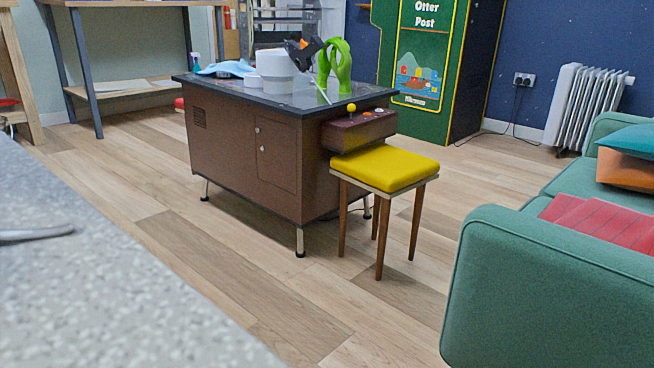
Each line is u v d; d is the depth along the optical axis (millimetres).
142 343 166
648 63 2717
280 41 4208
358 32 4137
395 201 2298
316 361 1301
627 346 786
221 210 2142
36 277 200
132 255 219
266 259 1774
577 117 2959
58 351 161
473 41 2921
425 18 2929
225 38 6172
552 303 858
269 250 1835
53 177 300
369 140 1649
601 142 1445
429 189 2450
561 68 2806
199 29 3925
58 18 3089
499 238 904
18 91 2725
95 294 191
